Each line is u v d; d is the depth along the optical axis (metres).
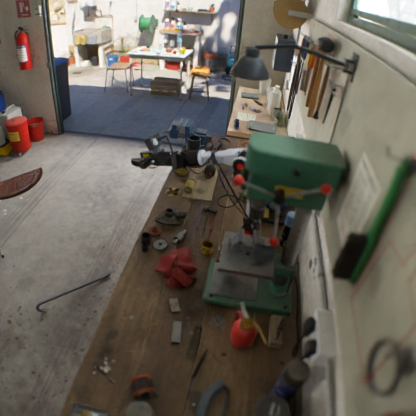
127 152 3.695
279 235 1.427
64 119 4.353
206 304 1.115
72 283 2.189
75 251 2.431
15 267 2.232
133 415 0.620
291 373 0.726
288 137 0.839
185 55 4.804
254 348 0.990
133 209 2.892
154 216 1.463
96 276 2.263
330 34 1.102
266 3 2.660
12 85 3.593
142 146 3.832
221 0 5.926
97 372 0.877
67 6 6.351
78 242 2.511
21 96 3.680
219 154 1.104
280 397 0.787
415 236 0.417
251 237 1.125
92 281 2.181
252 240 1.113
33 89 3.597
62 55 7.161
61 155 3.561
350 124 0.795
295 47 0.895
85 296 2.116
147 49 4.966
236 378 0.905
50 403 1.508
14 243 2.422
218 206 1.552
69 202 2.898
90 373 0.871
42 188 3.037
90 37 6.198
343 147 0.838
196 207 1.538
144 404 0.643
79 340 1.850
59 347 1.791
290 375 0.722
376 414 0.401
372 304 0.518
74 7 6.357
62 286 2.157
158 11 6.252
